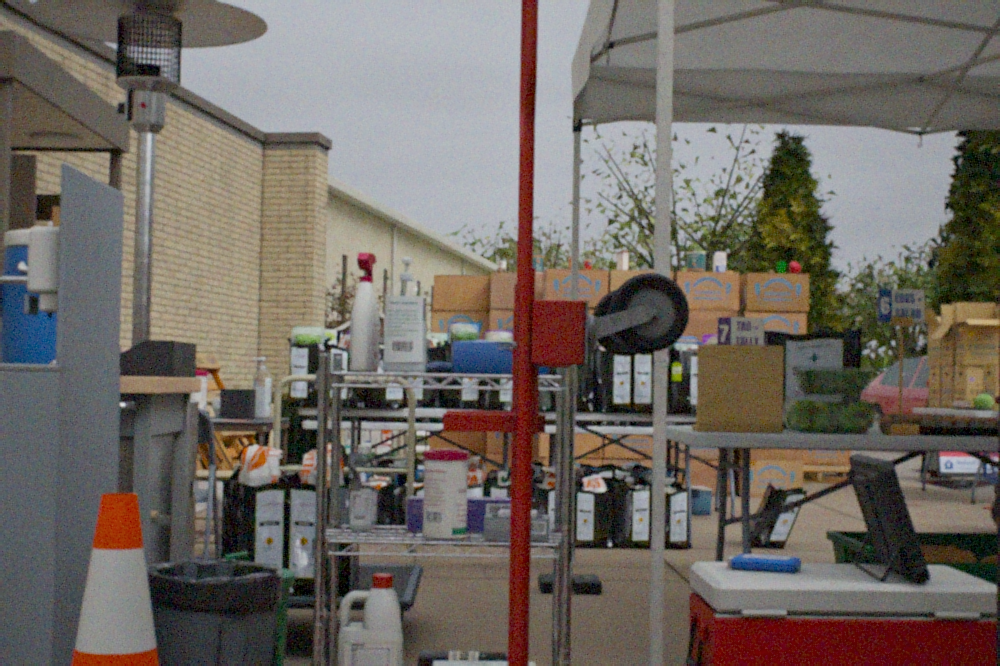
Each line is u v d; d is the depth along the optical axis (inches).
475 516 138.56
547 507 308.79
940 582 131.08
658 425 129.40
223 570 141.53
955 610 129.19
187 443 178.93
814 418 180.59
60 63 445.32
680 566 281.52
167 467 190.50
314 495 180.24
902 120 251.14
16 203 321.82
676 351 311.36
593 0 200.49
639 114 248.52
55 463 117.14
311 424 379.45
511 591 103.13
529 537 89.28
